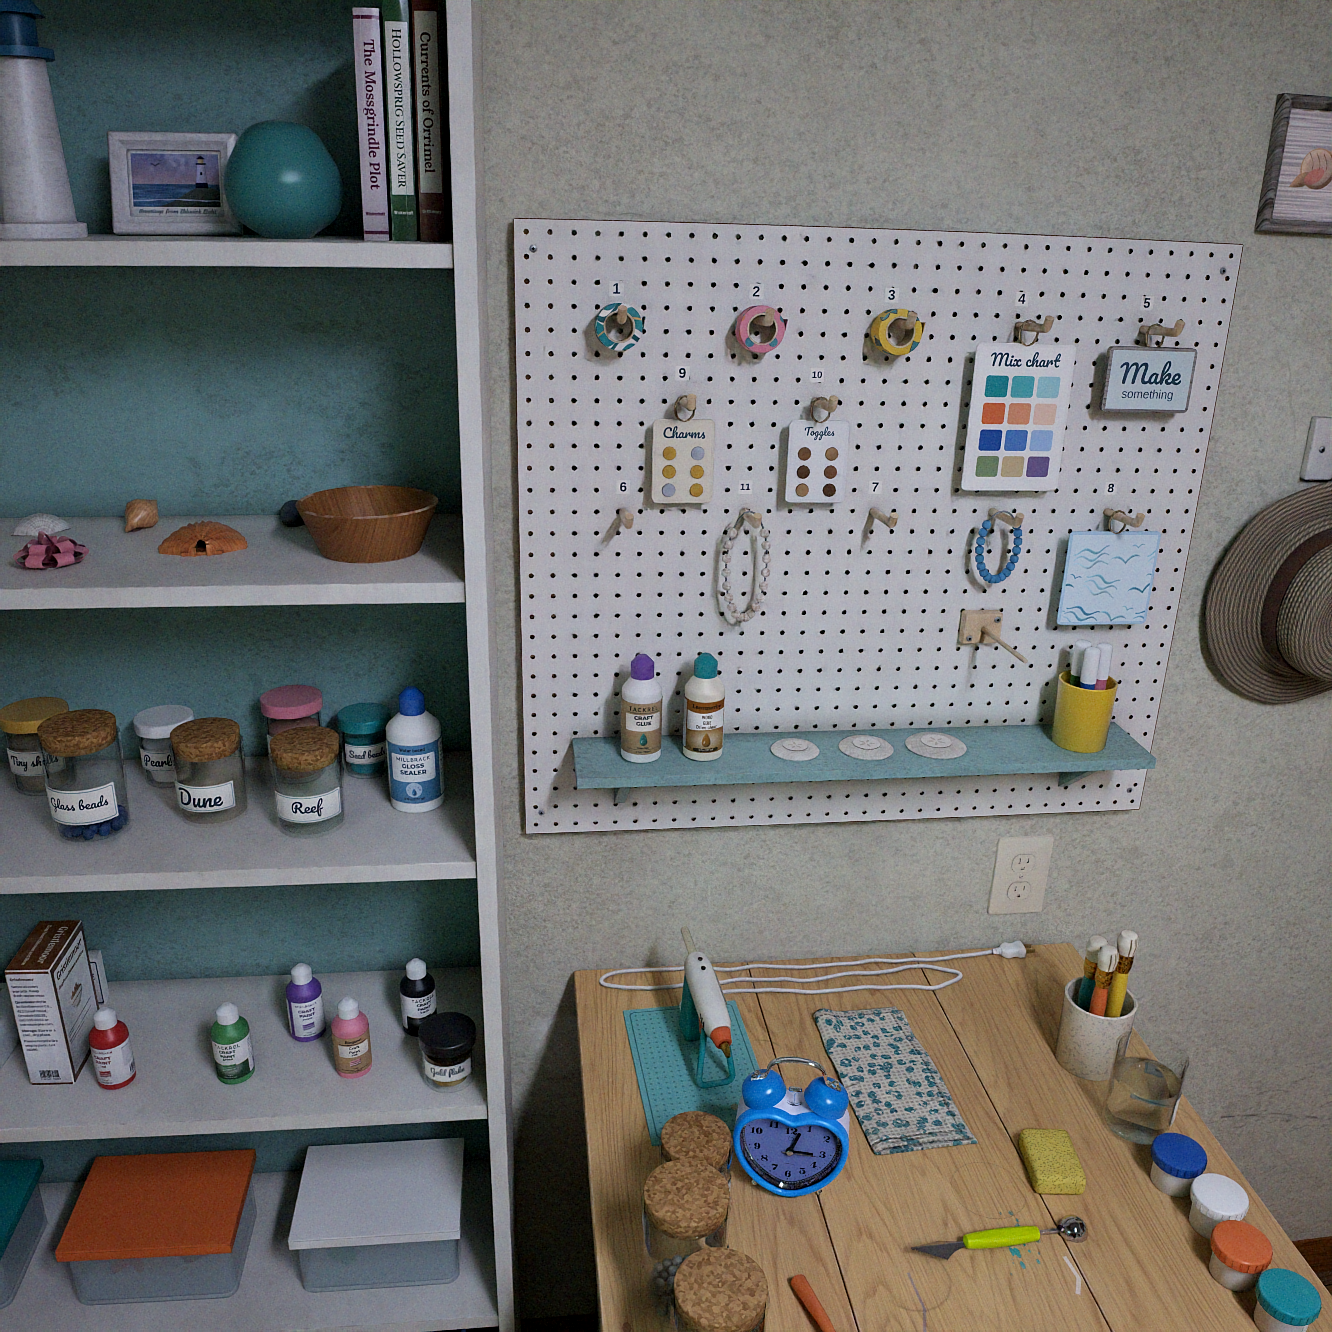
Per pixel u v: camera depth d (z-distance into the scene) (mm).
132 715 1370
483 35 1177
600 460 1330
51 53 984
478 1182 1638
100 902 1454
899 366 1333
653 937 1601
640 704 1357
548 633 1398
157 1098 1302
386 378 1268
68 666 1339
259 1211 1574
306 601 1075
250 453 1278
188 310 1217
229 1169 1511
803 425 1315
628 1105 1347
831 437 1324
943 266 1298
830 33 1216
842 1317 1087
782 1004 1530
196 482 1282
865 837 1584
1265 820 1661
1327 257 1370
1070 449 1395
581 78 1203
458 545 1206
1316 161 1319
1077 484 1413
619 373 1297
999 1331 1074
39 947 1295
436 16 977
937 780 1540
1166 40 1258
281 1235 1538
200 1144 1609
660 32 1196
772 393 1327
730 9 1196
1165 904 1692
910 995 1554
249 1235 1535
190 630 1342
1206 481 1456
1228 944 1736
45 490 1264
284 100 1156
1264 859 1686
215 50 1131
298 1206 1458
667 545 1377
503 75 1193
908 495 1391
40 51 971
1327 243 1364
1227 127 1300
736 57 1214
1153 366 1335
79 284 1193
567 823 1495
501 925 1339
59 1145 1581
